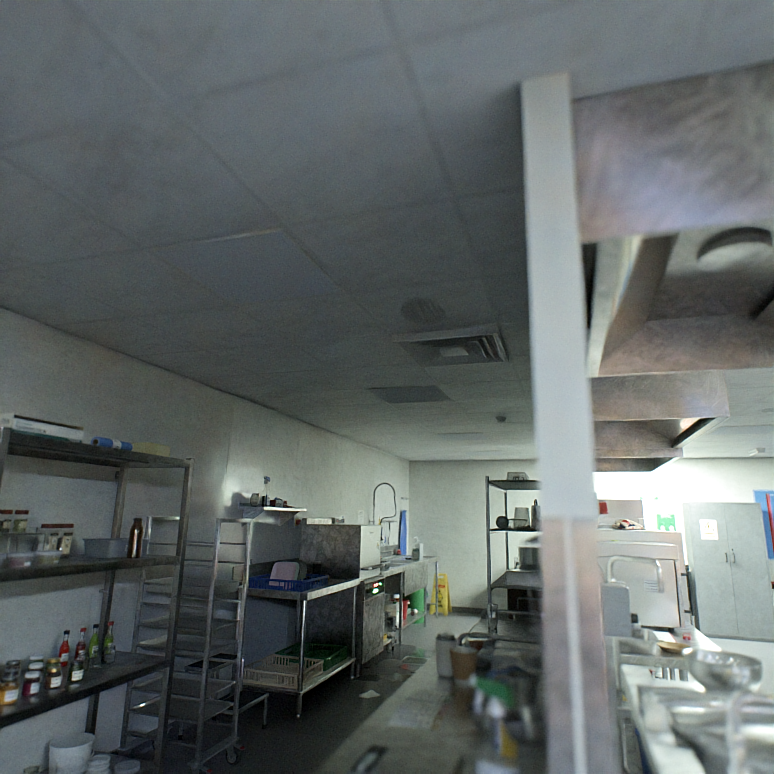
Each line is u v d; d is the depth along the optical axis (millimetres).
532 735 1204
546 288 1126
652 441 4596
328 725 3983
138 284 2428
